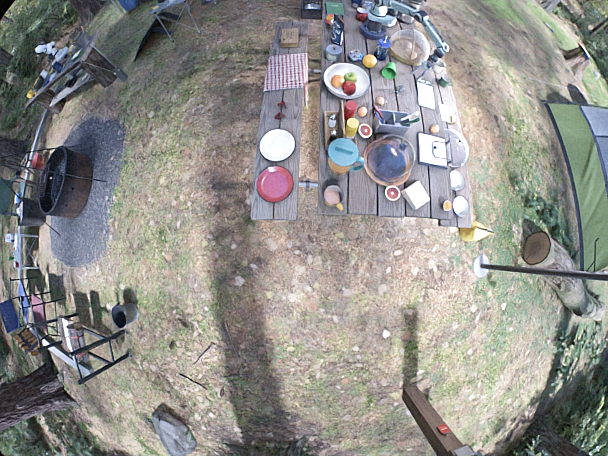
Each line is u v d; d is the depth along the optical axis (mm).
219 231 1764
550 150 1903
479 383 1734
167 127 1801
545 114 1939
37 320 1247
